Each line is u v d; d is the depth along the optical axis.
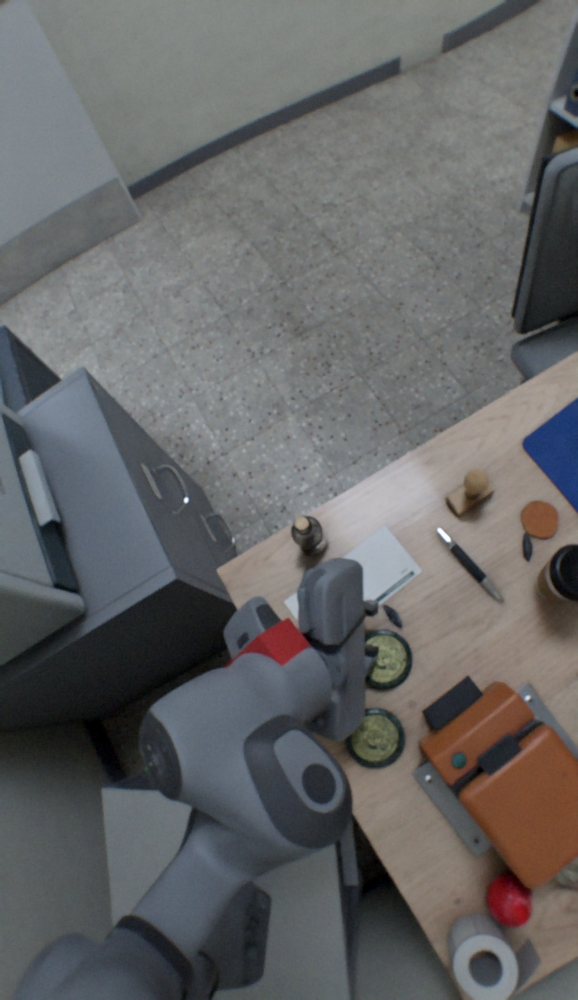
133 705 1.404
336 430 1.547
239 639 0.489
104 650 0.854
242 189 1.962
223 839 0.376
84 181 1.717
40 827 0.921
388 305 1.653
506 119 1.877
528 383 0.706
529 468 0.670
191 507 1.194
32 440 0.863
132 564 0.758
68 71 1.493
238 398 1.637
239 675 0.413
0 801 0.865
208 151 2.034
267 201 1.911
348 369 1.603
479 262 1.654
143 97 1.687
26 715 0.959
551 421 0.679
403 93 2.032
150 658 1.066
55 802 1.014
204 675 0.415
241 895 0.685
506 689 0.534
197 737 0.351
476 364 1.537
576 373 0.698
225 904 0.368
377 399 1.556
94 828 1.079
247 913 0.654
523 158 1.788
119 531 0.777
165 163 1.994
